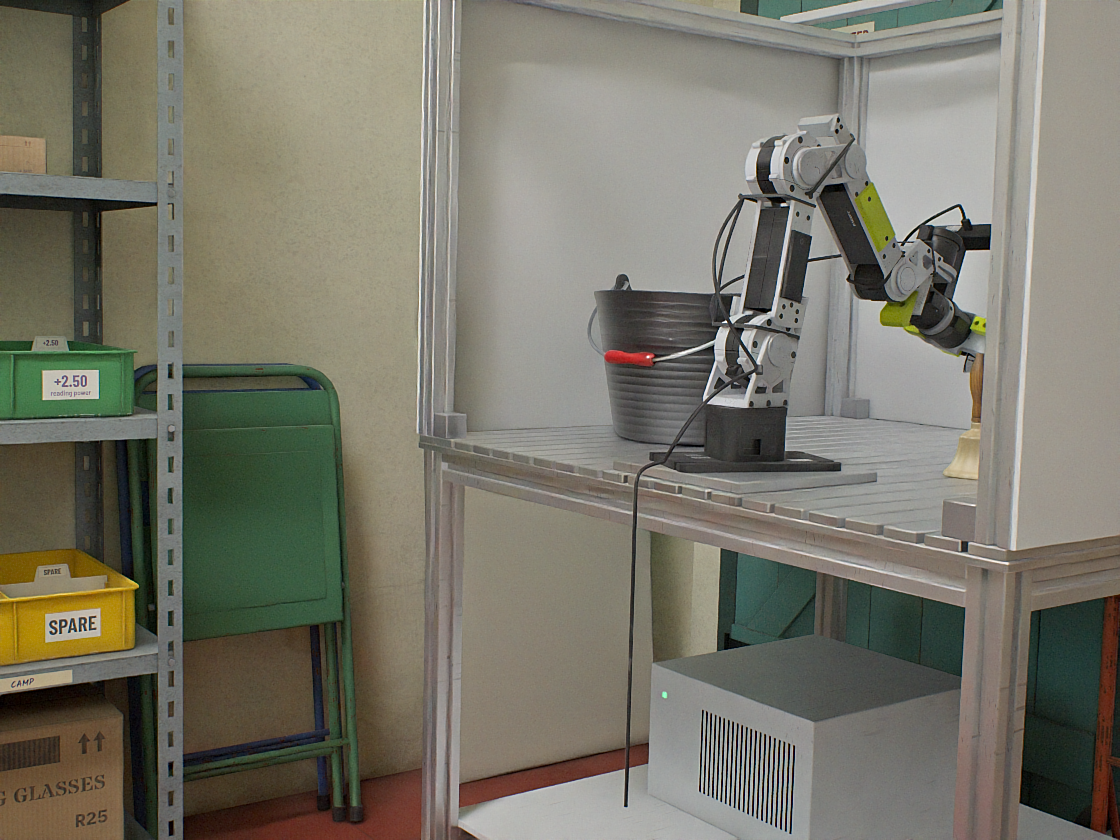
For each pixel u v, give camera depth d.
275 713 2.836
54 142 2.479
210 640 2.739
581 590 3.140
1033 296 1.225
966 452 1.750
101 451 2.532
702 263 2.421
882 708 2.058
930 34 2.412
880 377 2.571
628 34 2.280
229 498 2.579
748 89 2.448
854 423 2.478
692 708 2.187
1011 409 1.241
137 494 2.502
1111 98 1.268
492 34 2.126
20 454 2.493
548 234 2.222
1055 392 1.258
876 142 2.560
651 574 3.258
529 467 1.870
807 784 1.987
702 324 1.981
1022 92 1.221
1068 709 2.596
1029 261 1.221
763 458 1.674
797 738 2.000
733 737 2.111
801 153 1.673
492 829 2.121
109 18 2.515
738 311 1.729
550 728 3.093
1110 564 1.364
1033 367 1.235
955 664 2.809
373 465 2.917
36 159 2.106
